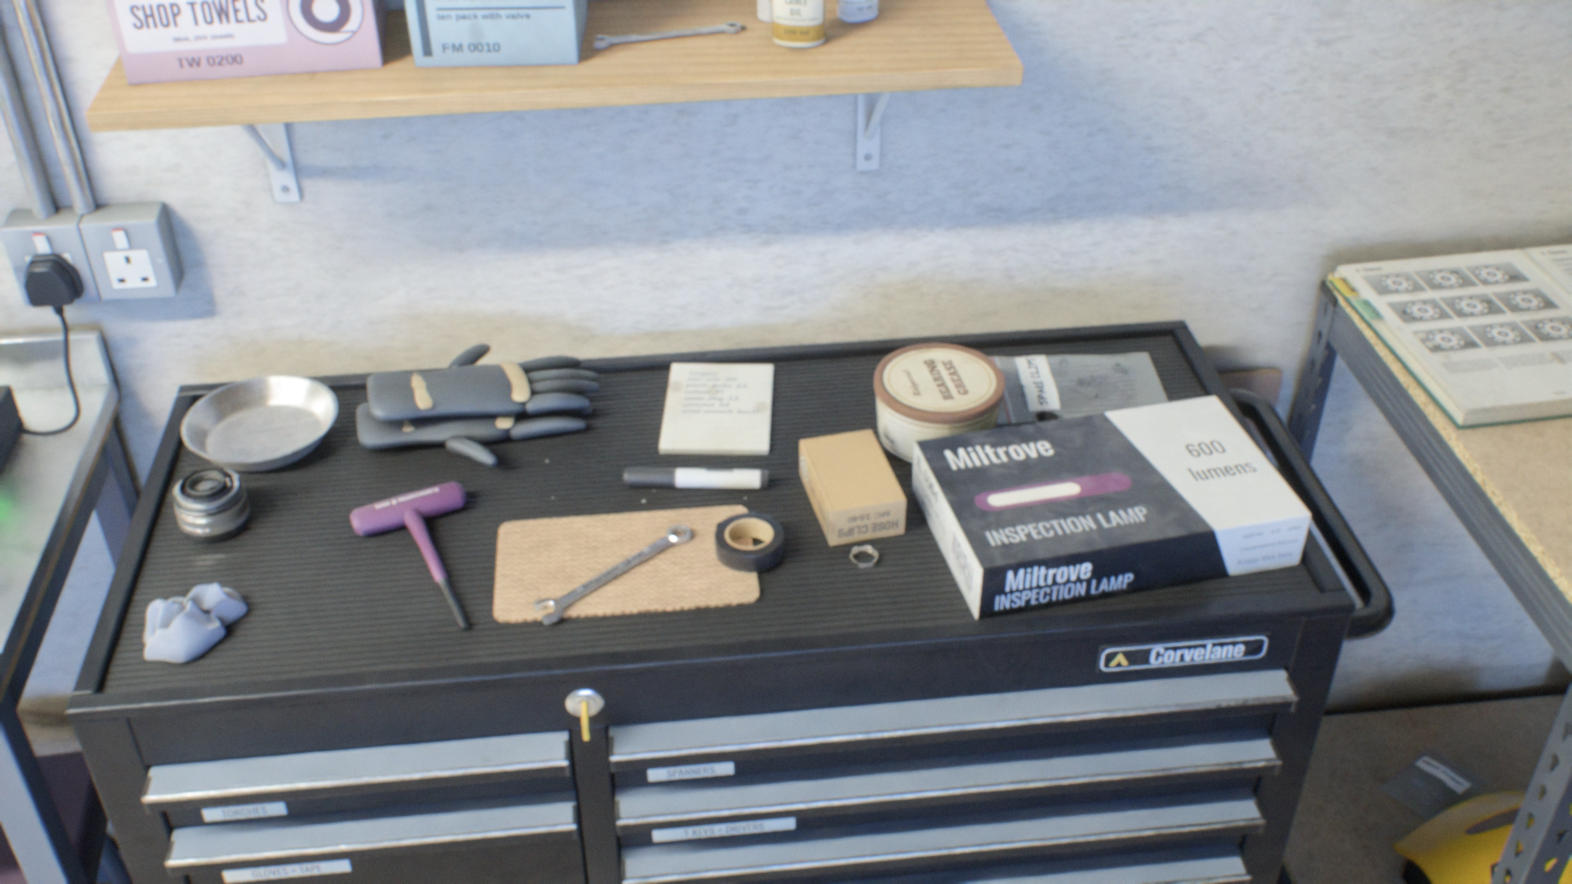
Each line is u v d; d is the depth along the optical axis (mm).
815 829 1439
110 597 1346
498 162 1560
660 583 1365
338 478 1493
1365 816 2013
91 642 1301
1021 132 1607
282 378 1581
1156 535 1331
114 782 1291
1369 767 2080
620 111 1544
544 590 1359
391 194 1567
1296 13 1565
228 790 1270
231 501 1405
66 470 1508
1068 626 1314
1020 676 1342
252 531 1430
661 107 1546
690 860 1411
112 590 1353
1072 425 1460
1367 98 1630
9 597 1361
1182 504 1365
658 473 1470
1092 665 1345
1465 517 1471
